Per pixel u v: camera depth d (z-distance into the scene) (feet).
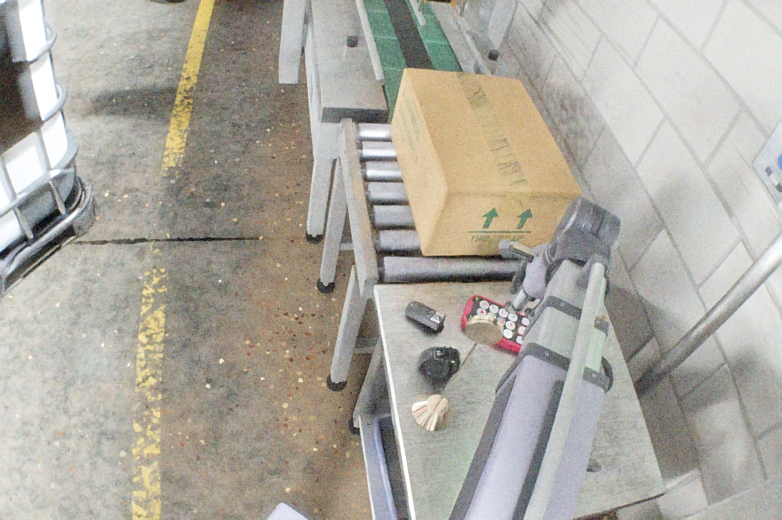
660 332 4.377
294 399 5.093
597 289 1.789
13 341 4.823
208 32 8.597
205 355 5.193
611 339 3.527
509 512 1.391
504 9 5.769
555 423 1.486
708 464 3.625
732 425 3.408
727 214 3.524
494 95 3.881
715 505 1.920
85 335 5.053
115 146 6.656
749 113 3.164
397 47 5.242
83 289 5.352
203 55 8.142
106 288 5.414
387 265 3.587
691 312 3.974
